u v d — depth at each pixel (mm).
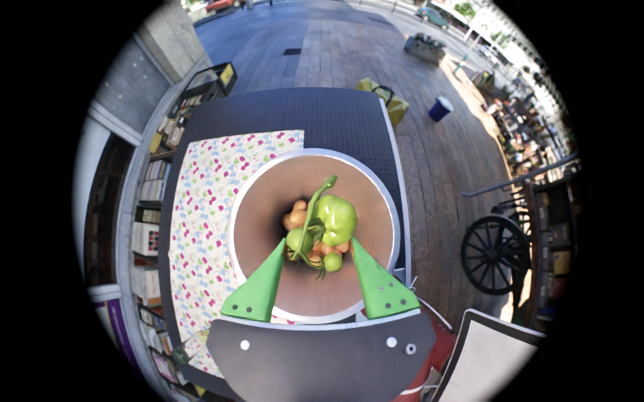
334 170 307
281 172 287
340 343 60
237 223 234
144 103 780
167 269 453
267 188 297
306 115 685
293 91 727
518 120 1637
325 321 199
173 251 477
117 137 569
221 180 579
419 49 2389
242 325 66
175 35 637
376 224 307
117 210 660
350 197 381
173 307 407
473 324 116
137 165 825
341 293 267
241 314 75
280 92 722
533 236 478
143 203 684
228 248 213
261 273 111
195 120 654
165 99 1055
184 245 495
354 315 495
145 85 690
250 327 65
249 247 267
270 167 252
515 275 785
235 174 590
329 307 227
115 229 612
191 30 817
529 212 534
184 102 1011
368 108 727
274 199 358
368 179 265
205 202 550
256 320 76
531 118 1888
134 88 557
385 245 261
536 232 454
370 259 125
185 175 571
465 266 1349
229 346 51
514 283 636
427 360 143
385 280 102
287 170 292
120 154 666
